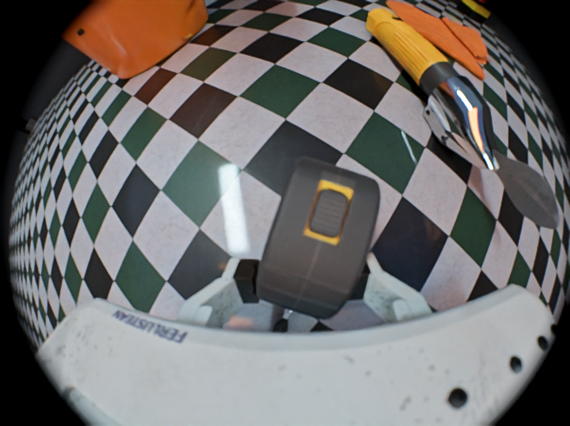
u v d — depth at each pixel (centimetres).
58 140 18.5
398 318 5.2
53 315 13.0
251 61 15.6
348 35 15.8
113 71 14.9
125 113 16.3
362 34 15.8
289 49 15.7
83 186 15.3
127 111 16.3
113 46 10.6
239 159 13.8
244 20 17.6
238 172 13.7
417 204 12.5
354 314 11.6
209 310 6.1
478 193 12.1
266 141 13.9
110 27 8.0
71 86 22.8
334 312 6.6
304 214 6.3
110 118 16.6
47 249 14.7
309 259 6.2
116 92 17.5
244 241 12.9
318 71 14.8
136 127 15.5
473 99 8.0
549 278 9.2
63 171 16.5
